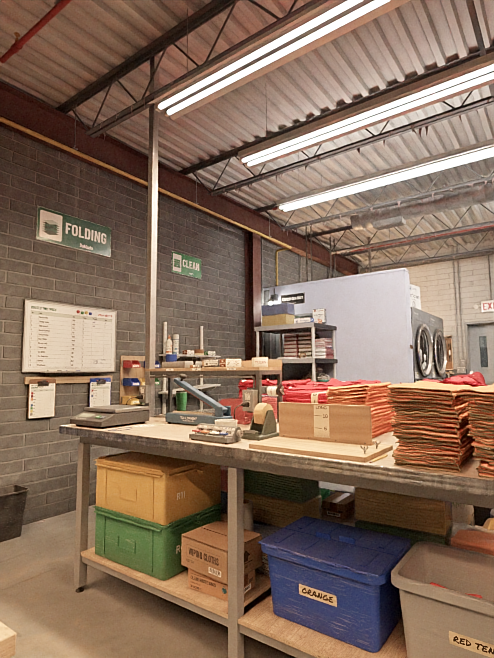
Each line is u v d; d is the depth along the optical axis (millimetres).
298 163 4024
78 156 3960
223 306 5658
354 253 8470
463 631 1340
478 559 1622
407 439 1361
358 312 5540
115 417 2376
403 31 2961
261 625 1687
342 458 1469
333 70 3390
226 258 5776
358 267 9262
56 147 3799
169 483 2111
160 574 2059
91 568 2671
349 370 5554
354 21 2138
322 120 3078
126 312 4386
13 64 3296
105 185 4280
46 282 3720
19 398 3474
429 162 3621
